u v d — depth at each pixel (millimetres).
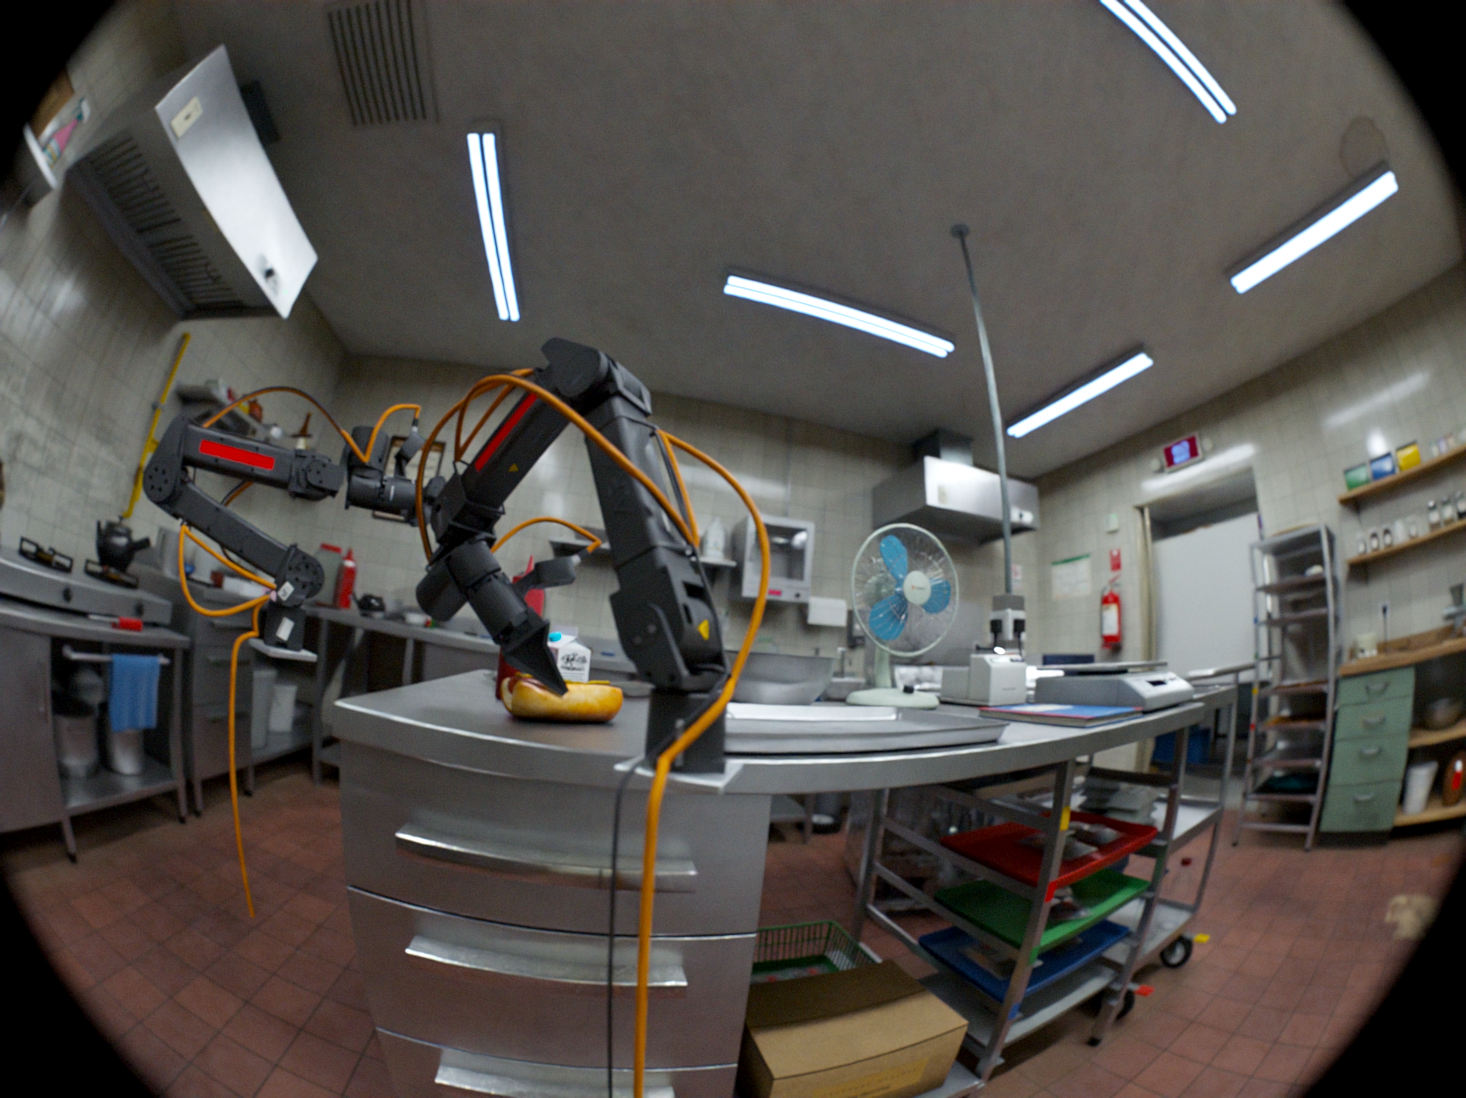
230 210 762
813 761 456
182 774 831
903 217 1638
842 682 2718
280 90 795
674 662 338
